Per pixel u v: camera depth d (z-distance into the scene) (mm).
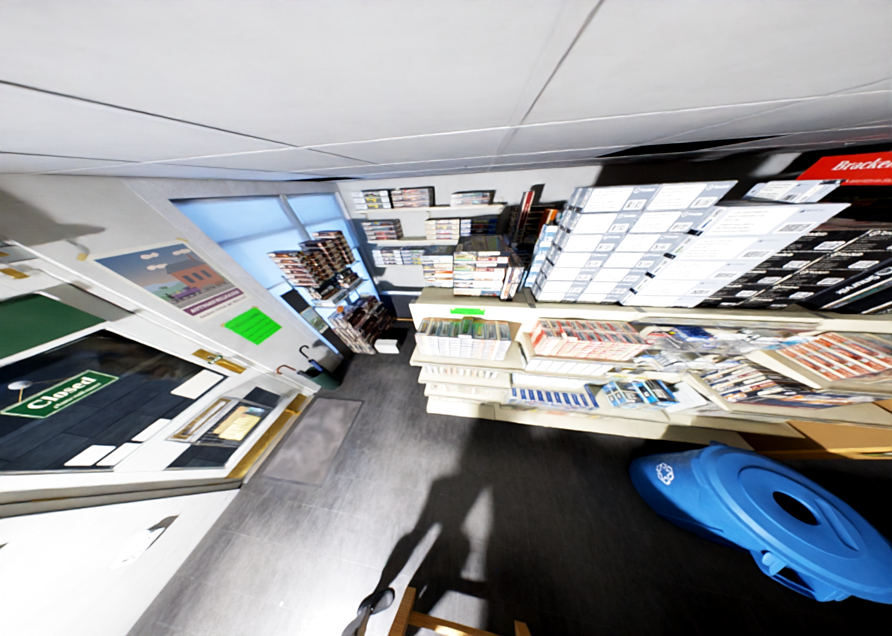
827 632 937
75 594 867
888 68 272
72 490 864
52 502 814
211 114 301
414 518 1326
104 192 854
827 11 166
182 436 1193
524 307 960
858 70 273
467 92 275
